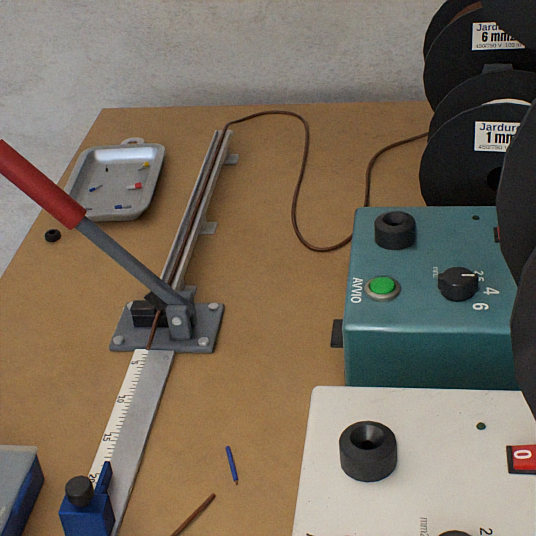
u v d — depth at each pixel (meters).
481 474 0.615
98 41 1.595
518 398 0.668
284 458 0.844
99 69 1.625
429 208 0.924
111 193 1.248
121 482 0.830
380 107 1.386
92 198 1.242
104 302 1.058
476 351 0.786
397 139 1.302
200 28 1.557
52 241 1.168
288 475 0.827
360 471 0.614
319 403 0.682
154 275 0.957
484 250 0.859
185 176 1.273
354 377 0.821
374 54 1.542
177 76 1.613
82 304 1.059
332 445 0.648
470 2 1.207
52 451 0.877
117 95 1.650
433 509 0.596
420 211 0.921
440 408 0.667
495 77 1.041
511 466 0.616
